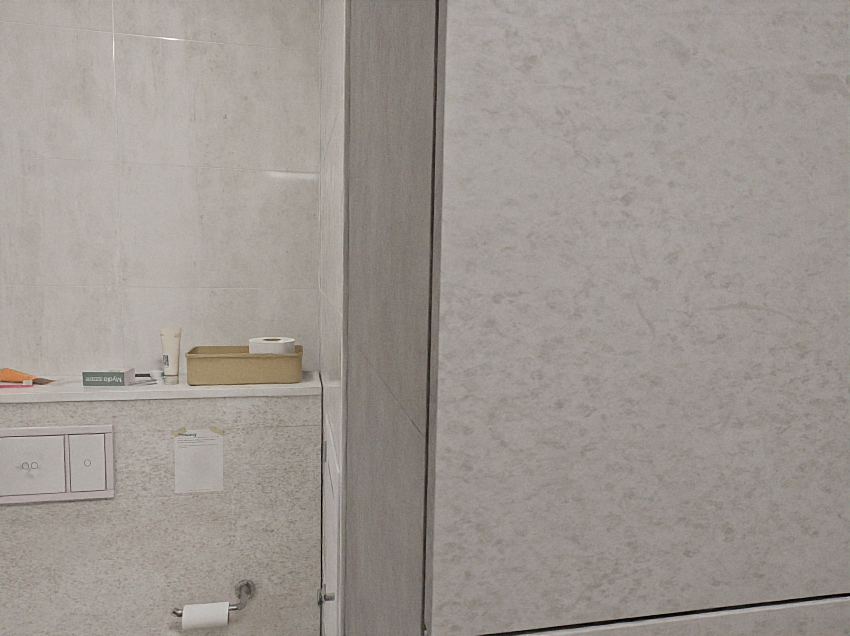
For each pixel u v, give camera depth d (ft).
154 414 4.342
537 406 1.045
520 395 1.036
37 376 4.717
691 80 1.042
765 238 1.108
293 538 4.661
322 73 4.571
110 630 4.438
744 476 1.154
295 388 4.527
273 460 4.563
